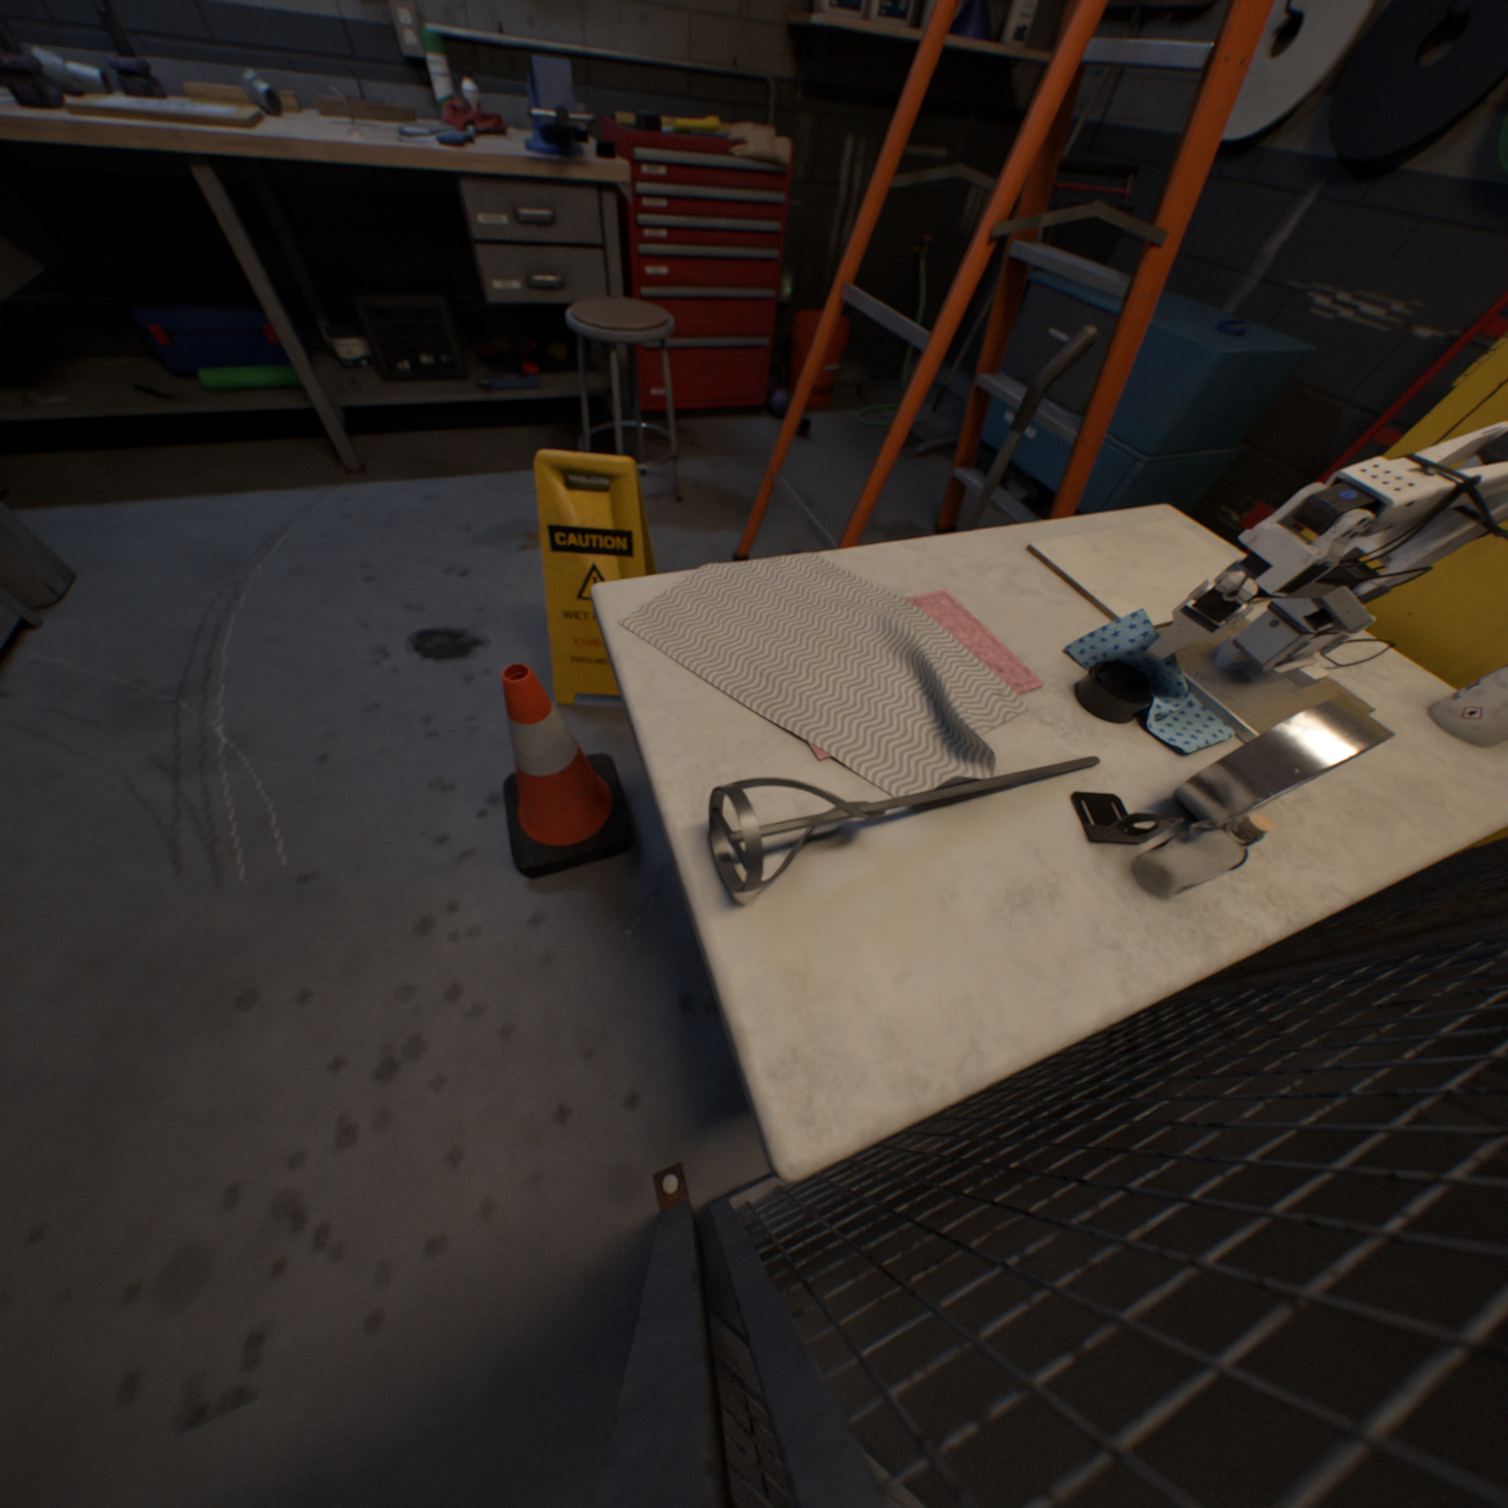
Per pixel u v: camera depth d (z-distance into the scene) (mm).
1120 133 2116
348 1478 657
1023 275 1424
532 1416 699
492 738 1358
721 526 2068
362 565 1735
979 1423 208
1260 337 1621
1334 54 1538
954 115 2370
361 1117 872
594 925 1093
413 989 993
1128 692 541
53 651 1408
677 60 1963
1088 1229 302
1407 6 1410
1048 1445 721
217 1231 778
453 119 1715
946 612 626
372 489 2015
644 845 1213
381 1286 758
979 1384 750
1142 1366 775
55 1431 659
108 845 1108
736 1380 733
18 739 1240
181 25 1600
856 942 382
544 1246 797
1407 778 530
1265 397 1694
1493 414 589
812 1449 207
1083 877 430
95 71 1471
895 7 1921
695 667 537
